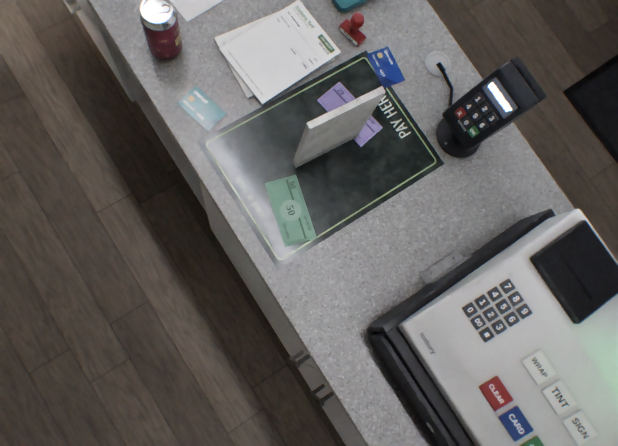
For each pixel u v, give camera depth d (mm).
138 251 1837
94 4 1029
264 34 1055
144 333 1783
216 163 997
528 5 2301
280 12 1071
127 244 1837
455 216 1045
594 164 2179
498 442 821
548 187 1089
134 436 1711
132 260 1828
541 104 2203
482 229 1048
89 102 1924
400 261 1009
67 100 1913
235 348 1816
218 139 1007
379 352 939
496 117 884
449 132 1072
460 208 1050
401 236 1020
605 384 808
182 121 1004
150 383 1752
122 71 1625
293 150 1025
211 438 1744
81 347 1745
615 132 2222
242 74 1030
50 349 1730
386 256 1007
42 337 1734
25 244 1787
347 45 1091
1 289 1747
